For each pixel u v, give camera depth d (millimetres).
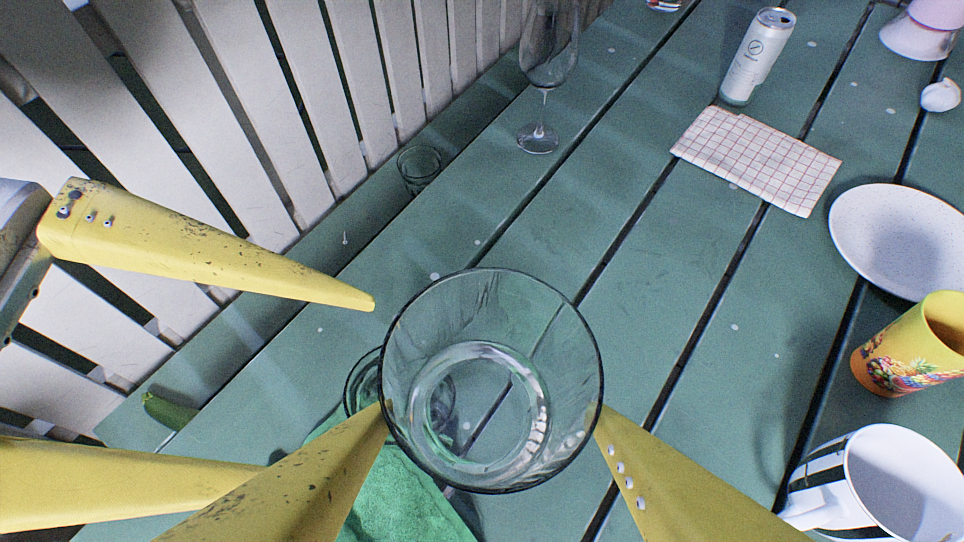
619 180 745
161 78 757
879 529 389
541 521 503
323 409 569
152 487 163
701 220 702
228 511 91
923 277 636
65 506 153
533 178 751
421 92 1330
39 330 797
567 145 787
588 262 668
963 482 403
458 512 509
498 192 737
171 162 839
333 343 612
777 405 561
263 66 892
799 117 811
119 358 953
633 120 814
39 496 152
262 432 556
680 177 746
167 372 902
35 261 191
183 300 1012
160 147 810
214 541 81
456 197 734
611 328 616
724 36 931
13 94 636
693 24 954
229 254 207
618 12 980
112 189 204
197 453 545
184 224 206
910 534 429
